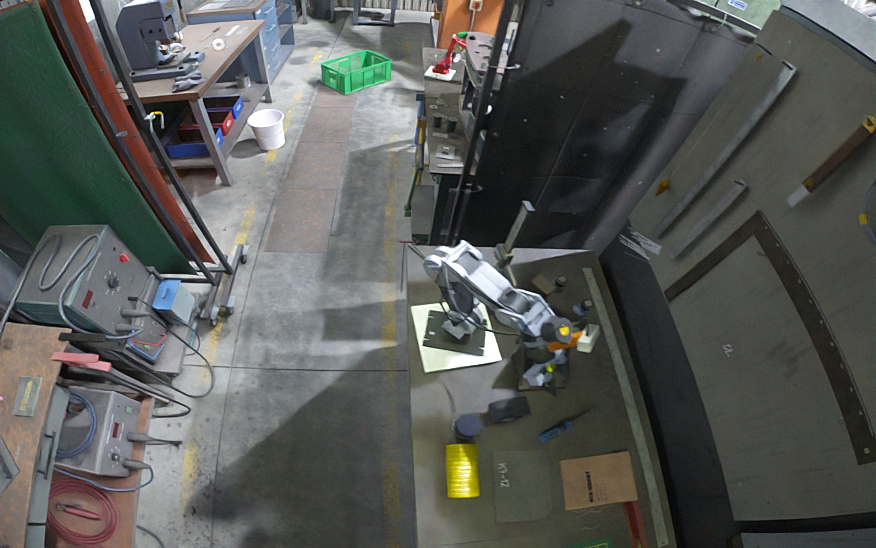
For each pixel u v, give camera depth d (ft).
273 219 7.607
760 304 2.241
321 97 10.732
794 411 1.847
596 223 5.189
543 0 2.522
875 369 1.344
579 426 3.223
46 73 2.305
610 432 3.214
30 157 3.088
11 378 2.449
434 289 3.919
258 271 6.816
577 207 4.972
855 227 1.523
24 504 1.826
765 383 2.124
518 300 2.604
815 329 1.777
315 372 5.852
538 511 2.707
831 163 1.569
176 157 7.416
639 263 3.956
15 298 2.930
